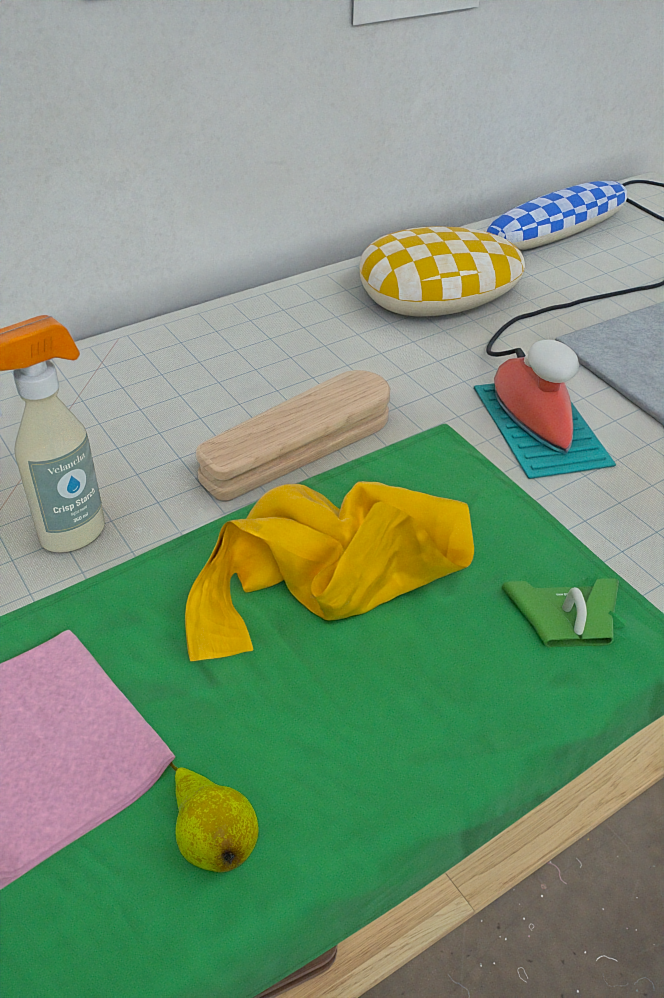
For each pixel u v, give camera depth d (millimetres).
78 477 805
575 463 964
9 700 723
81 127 1006
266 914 607
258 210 1207
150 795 670
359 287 1239
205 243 1191
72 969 576
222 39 1037
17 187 1005
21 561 844
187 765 689
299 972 1124
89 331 1171
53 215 1049
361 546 744
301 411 955
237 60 1063
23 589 819
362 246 1350
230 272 1242
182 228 1158
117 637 780
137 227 1121
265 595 819
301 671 758
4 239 1032
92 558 850
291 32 1080
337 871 632
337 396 976
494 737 715
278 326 1160
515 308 1209
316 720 723
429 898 1241
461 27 1214
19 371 740
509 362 1024
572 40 1340
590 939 1461
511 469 961
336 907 633
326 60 1130
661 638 790
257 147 1149
